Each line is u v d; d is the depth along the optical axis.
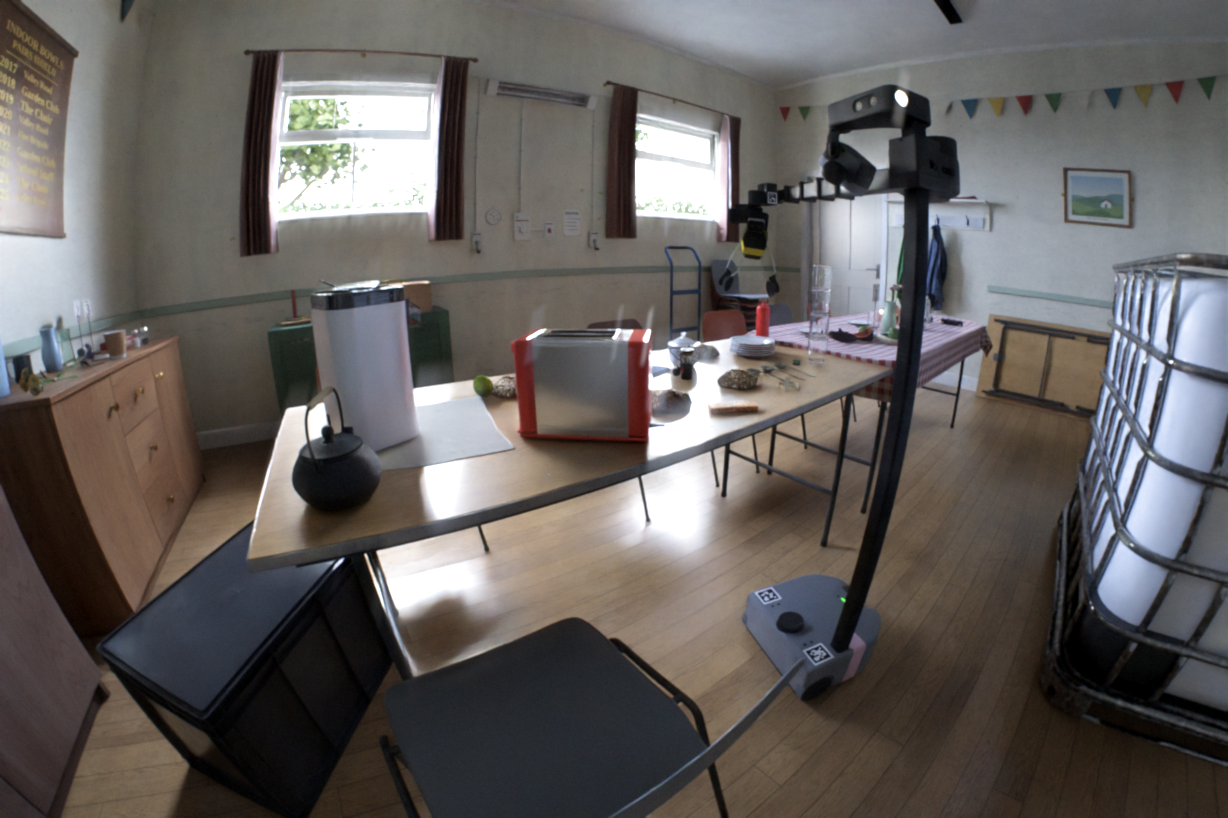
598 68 3.420
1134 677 0.491
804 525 1.748
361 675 0.818
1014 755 0.555
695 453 0.886
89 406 0.749
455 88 2.680
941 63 3.127
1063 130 2.399
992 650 0.898
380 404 0.792
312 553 0.472
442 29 2.587
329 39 2.127
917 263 0.705
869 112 0.667
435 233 2.793
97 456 0.751
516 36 2.936
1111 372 1.129
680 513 1.896
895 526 1.656
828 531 1.568
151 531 0.984
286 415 0.947
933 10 2.393
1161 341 0.631
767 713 0.873
